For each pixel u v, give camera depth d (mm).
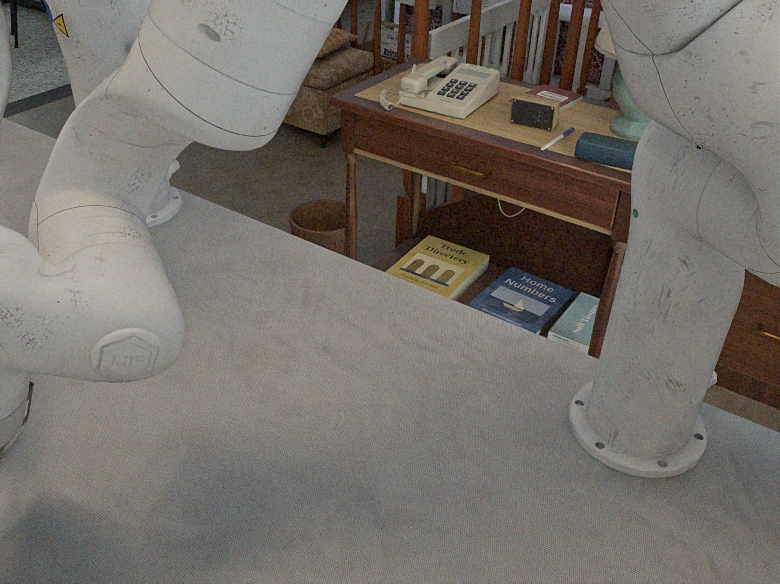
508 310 1954
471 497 634
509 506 627
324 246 2230
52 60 4150
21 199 1031
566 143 1596
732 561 588
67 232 447
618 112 1754
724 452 685
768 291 1883
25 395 462
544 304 1981
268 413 708
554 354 793
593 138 1521
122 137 454
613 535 606
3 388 429
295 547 587
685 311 572
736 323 1972
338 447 675
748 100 394
